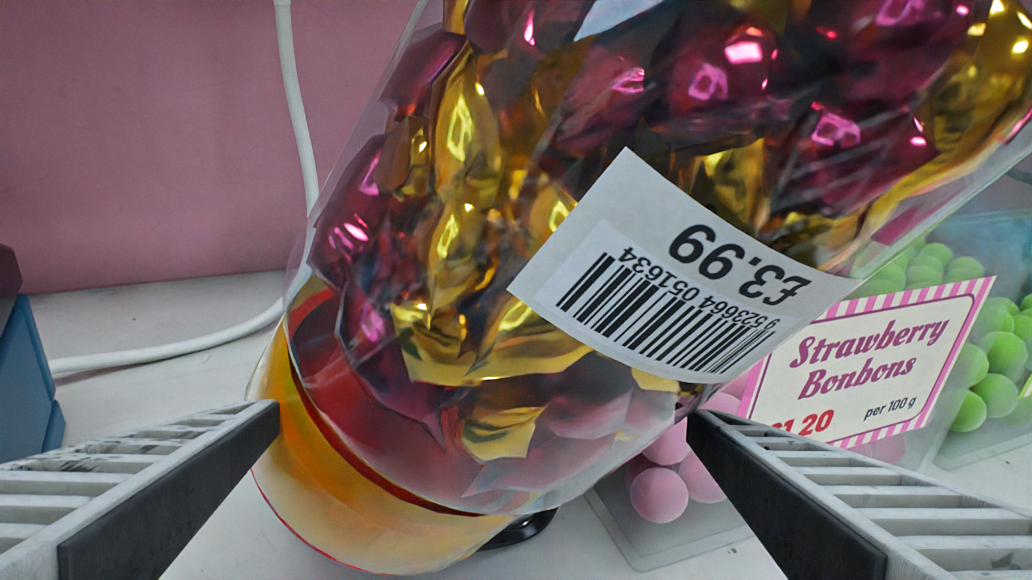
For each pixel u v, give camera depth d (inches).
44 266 12.79
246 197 13.67
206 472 3.77
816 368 7.84
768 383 7.60
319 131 13.61
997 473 10.97
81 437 9.82
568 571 8.57
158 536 3.22
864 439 9.11
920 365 8.75
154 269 13.64
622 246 3.01
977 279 8.29
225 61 12.33
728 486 4.32
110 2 11.22
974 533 3.03
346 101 13.53
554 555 8.77
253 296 13.70
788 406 7.99
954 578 2.39
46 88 11.44
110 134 12.17
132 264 13.42
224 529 8.64
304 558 8.38
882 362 8.35
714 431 4.62
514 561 8.63
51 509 2.83
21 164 11.84
